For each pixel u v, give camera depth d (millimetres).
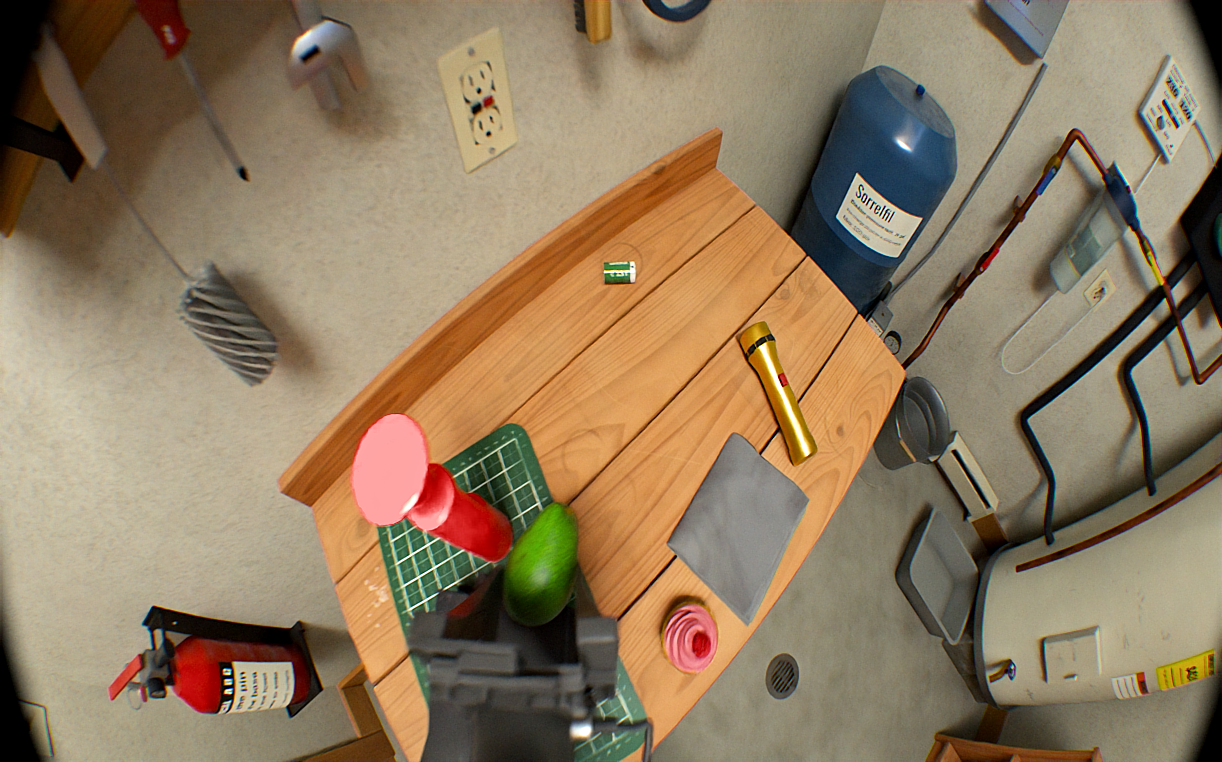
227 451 281
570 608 331
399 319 406
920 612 1075
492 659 151
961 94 662
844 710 1005
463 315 457
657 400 491
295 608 528
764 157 834
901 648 1067
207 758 291
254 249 220
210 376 230
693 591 405
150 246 128
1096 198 366
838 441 472
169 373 185
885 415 487
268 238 228
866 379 509
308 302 296
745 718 1023
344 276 316
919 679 1010
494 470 450
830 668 1068
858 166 787
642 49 403
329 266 296
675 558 421
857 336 537
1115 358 449
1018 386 854
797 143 919
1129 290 352
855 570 1193
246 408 284
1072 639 433
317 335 324
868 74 714
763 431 477
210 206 167
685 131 571
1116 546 365
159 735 198
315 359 337
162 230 134
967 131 702
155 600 224
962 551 1070
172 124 107
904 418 1141
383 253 339
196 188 149
